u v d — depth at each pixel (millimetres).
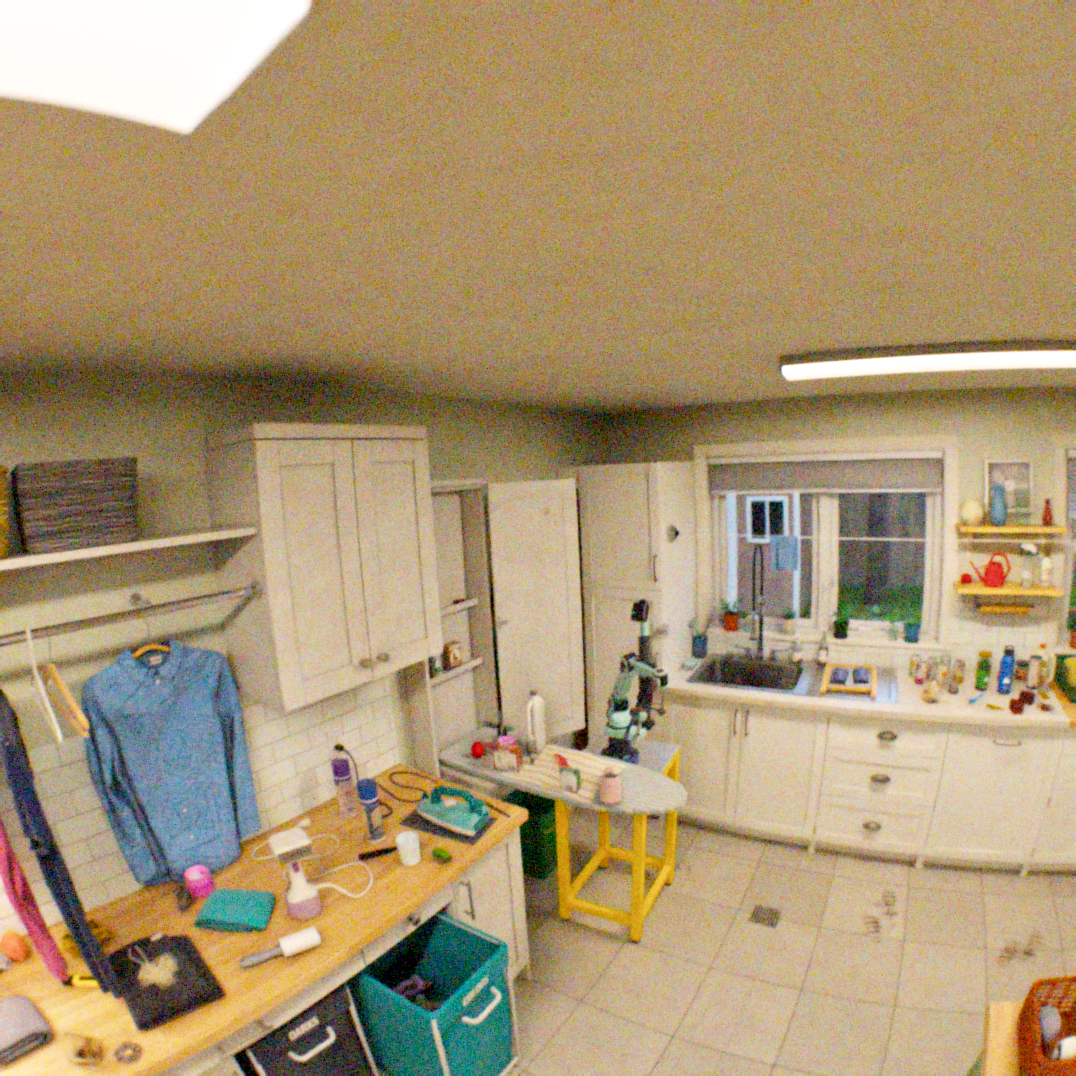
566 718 2697
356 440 1663
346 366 1670
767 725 2652
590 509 3126
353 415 2047
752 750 2707
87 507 1063
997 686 2197
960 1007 1303
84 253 621
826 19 315
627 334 1498
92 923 1069
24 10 156
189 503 1531
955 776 2098
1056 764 1788
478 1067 1307
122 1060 683
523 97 463
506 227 779
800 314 1267
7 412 1076
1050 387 2117
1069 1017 535
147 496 1421
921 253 803
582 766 2140
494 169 605
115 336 1015
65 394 1206
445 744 2446
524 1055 1558
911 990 1492
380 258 857
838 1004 1551
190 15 227
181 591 1509
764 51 373
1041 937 1439
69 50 210
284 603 1460
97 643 1289
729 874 2510
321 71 388
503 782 2072
